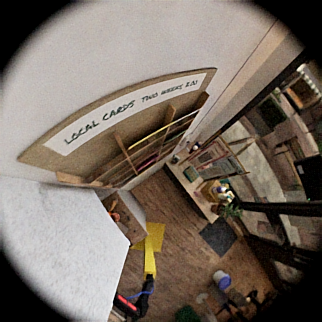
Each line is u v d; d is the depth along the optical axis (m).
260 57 0.292
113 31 0.067
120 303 0.259
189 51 0.147
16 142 0.078
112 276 0.170
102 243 0.242
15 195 0.090
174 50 0.133
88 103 0.133
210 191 1.154
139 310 0.269
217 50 0.171
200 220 1.701
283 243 0.826
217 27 0.110
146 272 0.644
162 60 0.142
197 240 1.587
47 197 0.164
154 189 1.744
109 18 0.053
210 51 0.167
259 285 1.323
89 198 0.355
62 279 0.079
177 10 0.069
